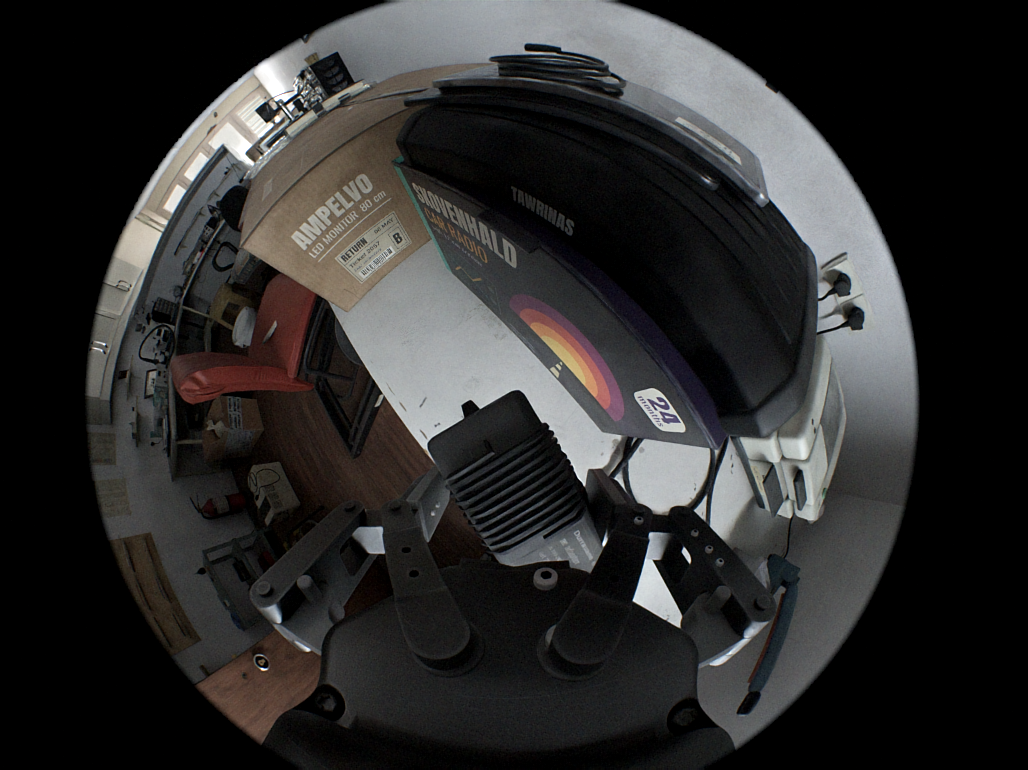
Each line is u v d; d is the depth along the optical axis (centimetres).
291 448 113.2
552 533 9.2
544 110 6.1
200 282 92.7
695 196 5.5
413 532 5.9
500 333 30.7
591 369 17.6
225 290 80.3
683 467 27.2
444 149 8.5
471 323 31.1
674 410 10.8
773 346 5.0
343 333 77.4
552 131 6.2
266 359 65.8
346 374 111.7
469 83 5.5
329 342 87.3
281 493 99.7
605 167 6.0
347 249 23.2
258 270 135.3
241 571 65.4
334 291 27.4
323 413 111.8
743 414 7.0
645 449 28.0
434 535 102.1
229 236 96.8
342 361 112.5
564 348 19.3
